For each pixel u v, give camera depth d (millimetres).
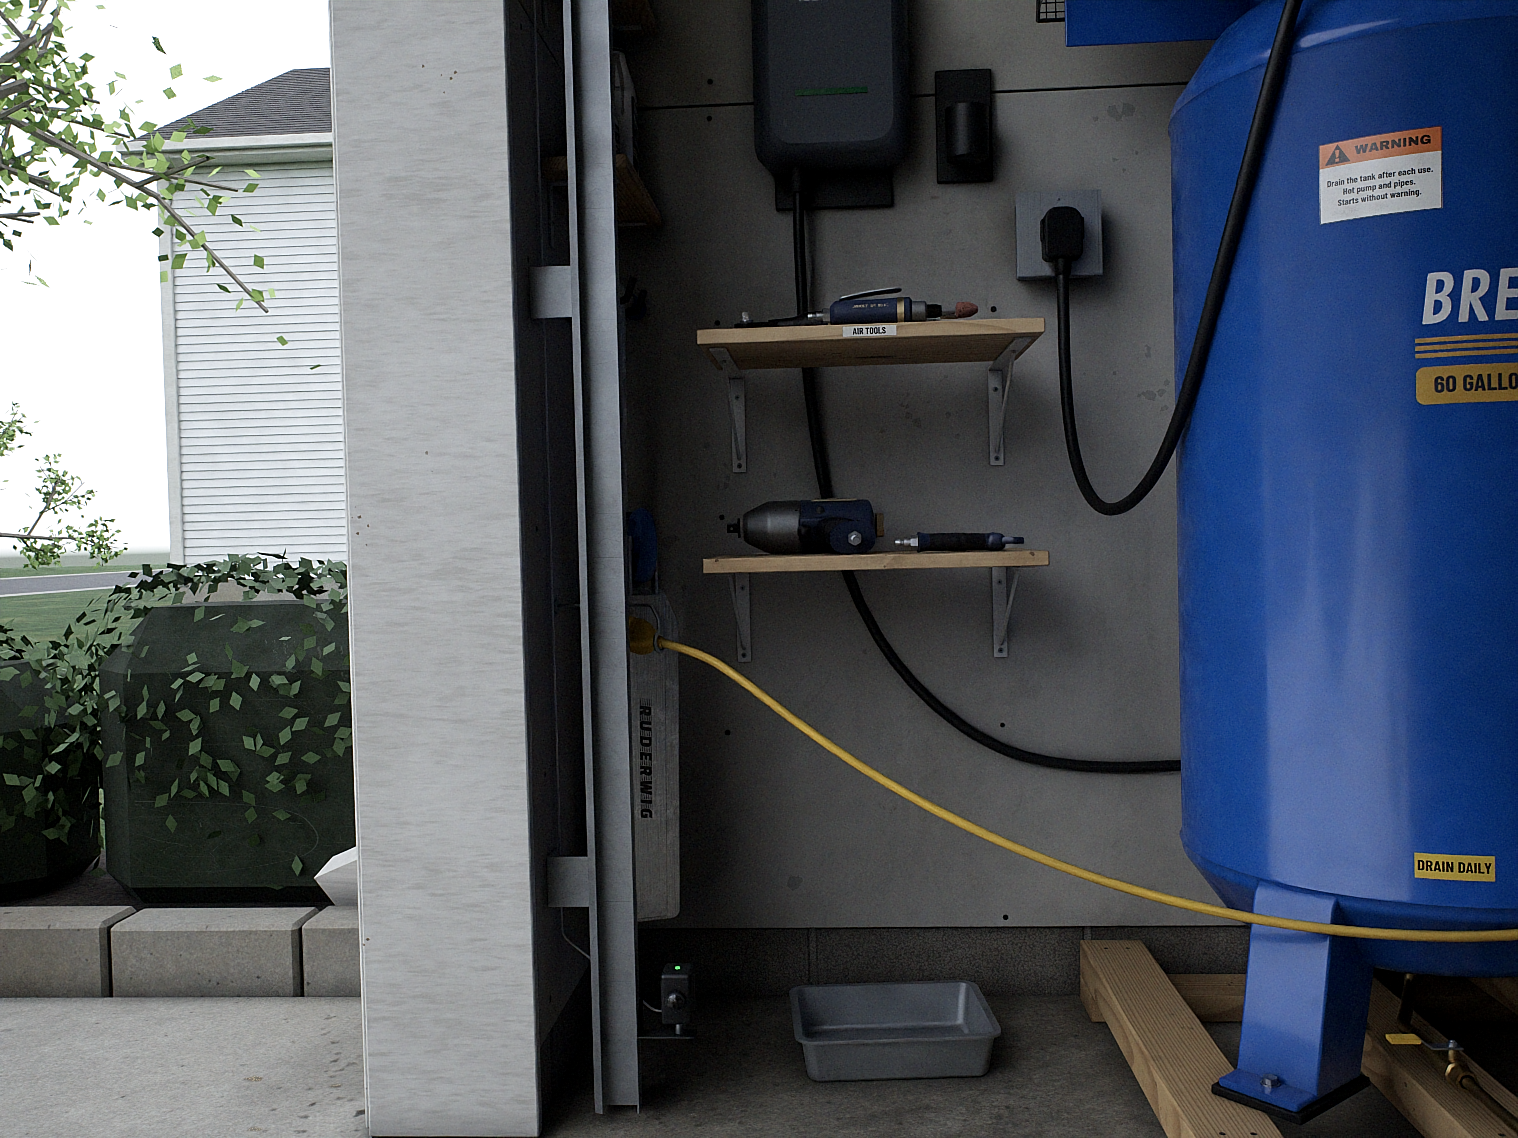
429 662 1459
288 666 2163
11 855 2257
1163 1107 1370
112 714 2251
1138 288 1849
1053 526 1866
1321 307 1311
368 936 1473
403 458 1455
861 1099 1555
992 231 1860
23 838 2198
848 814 1897
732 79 1878
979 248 1862
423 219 1445
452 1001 1469
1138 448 1856
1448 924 1275
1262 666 1376
